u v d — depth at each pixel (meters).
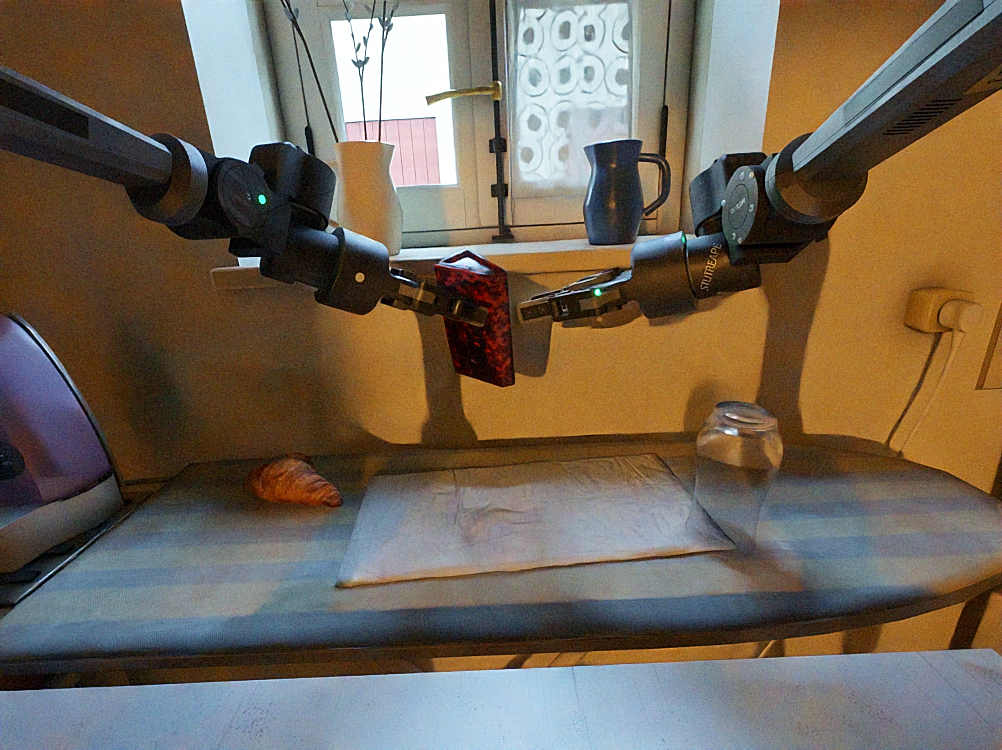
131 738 0.301
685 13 0.839
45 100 0.219
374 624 0.417
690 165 0.895
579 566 0.468
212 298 0.731
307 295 0.730
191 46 0.623
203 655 0.407
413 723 0.301
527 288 0.727
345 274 0.405
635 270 0.414
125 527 0.574
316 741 0.293
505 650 0.406
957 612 0.938
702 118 0.837
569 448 0.709
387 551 0.499
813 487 0.576
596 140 0.887
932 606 0.425
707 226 0.406
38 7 0.608
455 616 0.420
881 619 0.416
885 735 0.280
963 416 0.799
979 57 0.174
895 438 0.812
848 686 0.309
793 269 0.718
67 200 0.685
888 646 0.966
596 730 0.291
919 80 0.194
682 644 0.405
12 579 0.509
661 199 0.708
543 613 0.418
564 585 0.446
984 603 0.930
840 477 0.594
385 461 0.699
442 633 0.408
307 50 0.650
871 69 0.633
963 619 0.944
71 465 0.561
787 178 0.285
